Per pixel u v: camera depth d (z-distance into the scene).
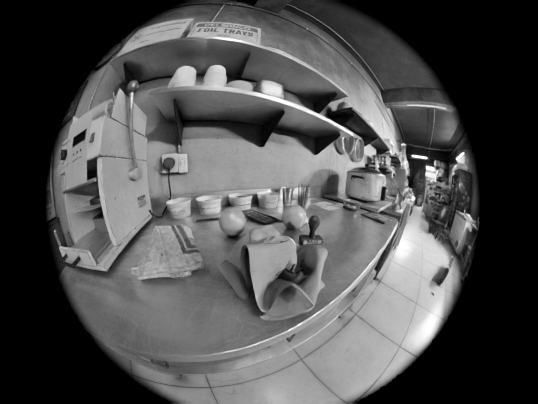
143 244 0.250
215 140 0.554
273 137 0.676
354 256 0.242
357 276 0.181
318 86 0.513
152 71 0.225
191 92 0.258
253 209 0.606
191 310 0.124
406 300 0.464
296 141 0.746
